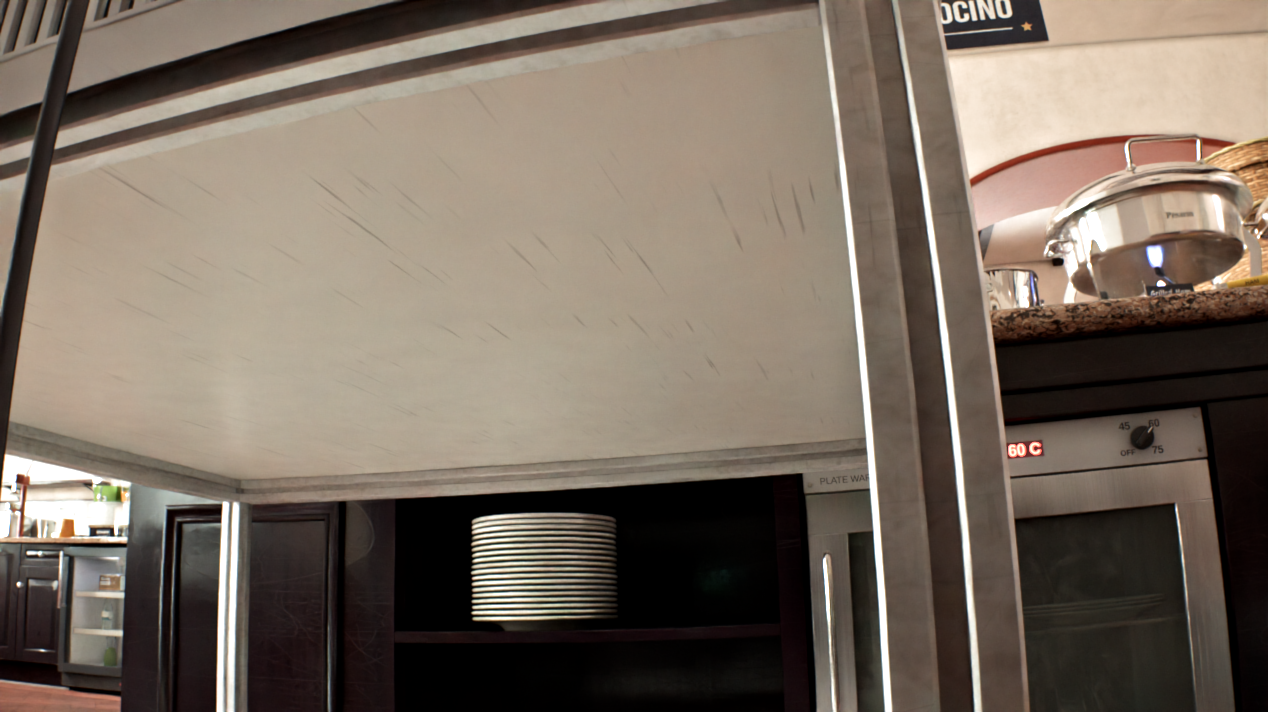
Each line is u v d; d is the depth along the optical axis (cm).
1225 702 131.1
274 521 172.4
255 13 30.2
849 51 27.2
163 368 82.3
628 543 218.3
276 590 169.0
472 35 31.3
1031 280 162.5
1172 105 506.3
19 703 400.3
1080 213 170.6
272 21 30.8
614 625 213.9
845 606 148.5
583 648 213.9
